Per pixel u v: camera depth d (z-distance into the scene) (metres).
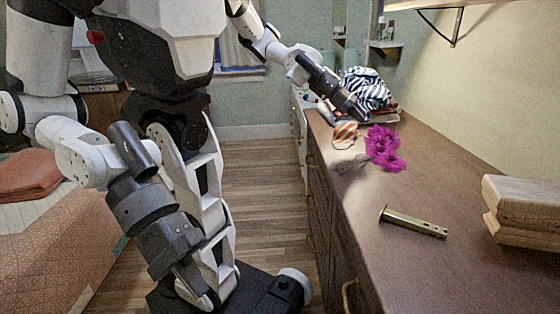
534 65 0.660
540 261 0.469
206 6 0.624
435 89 1.069
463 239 0.523
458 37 0.920
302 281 1.241
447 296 0.418
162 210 0.414
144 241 0.407
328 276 1.016
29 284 0.915
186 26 0.594
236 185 2.369
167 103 0.693
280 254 1.634
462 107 0.922
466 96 0.899
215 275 0.990
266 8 2.698
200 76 0.702
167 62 0.608
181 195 0.872
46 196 1.241
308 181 1.504
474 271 0.456
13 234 1.006
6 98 0.481
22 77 0.492
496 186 0.457
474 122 0.871
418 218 0.583
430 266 0.469
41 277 0.960
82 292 1.115
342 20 2.366
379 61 1.608
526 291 0.419
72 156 0.405
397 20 1.351
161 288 1.235
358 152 0.890
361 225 0.572
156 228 0.388
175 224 0.400
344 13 2.290
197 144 0.799
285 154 2.891
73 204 1.181
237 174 2.546
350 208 0.625
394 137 0.886
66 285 1.044
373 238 0.536
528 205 0.421
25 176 1.273
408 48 1.260
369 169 0.785
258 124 3.250
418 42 1.171
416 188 0.687
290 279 1.221
